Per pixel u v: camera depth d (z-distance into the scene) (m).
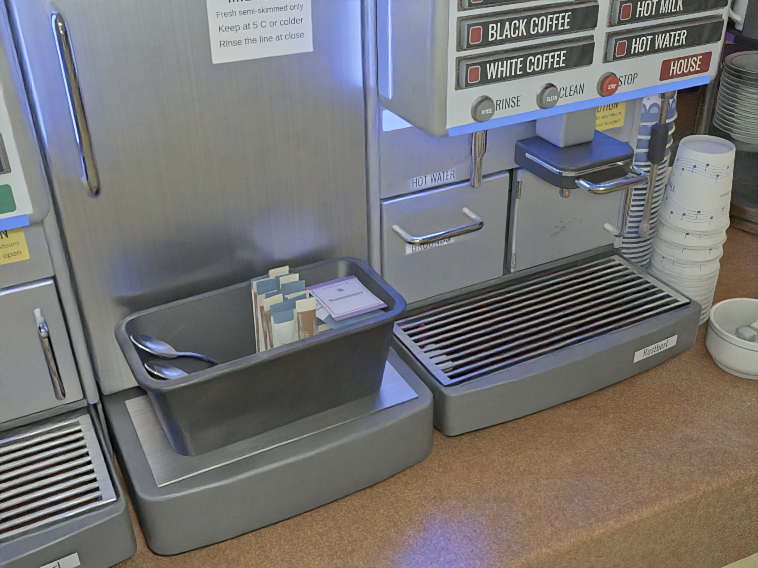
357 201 0.774
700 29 0.726
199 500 0.658
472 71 0.635
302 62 0.686
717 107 1.389
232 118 0.679
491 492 0.765
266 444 0.692
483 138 0.700
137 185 0.667
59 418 0.798
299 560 0.700
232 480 0.662
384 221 0.800
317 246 0.776
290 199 0.739
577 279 0.925
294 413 0.707
